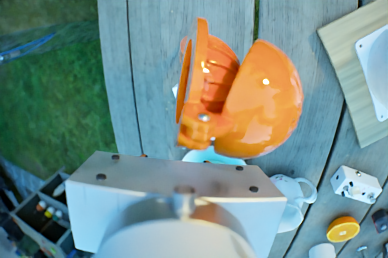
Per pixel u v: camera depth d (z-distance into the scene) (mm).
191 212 81
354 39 231
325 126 298
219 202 114
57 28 635
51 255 1198
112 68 711
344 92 262
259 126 113
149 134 778
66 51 1282
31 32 525
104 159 143
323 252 373
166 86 343
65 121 1544
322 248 384
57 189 1615
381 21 209
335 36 238
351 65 245
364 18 216
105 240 72
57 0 601
